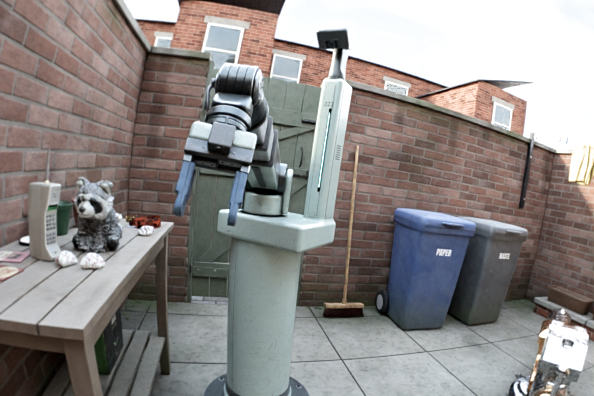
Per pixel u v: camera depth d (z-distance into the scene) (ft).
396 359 6.447
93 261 2.147
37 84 2.303
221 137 1.325
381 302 8.655
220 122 1.393
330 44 3.363
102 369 3.202
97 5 3.062
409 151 8.773
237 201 1.393
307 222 3.617
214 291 7.604
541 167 10.868
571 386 5.737
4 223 2.124
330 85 3.572
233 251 3.737
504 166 10.161
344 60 3.610
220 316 7.065
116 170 5.451
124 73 4.891
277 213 3.702
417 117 8.654
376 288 9.248
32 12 1.779
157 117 6.338
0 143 1.897
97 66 3.691
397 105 8.381
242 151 1.422
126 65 4.896
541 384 3.997
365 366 6.036
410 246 7.637
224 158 1.389
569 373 3.680
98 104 4.065
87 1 2.768
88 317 1.489
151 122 6.309
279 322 3.857
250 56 20.885
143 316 6.227
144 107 6.176
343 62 3.599
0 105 1.767
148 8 29.875
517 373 6.246
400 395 5.217
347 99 3.755
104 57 3.844
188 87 6.448
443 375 5.997
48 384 2.834
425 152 8.960
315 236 3.622
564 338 3.942
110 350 3.345
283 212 3.725
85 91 3.528
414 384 5.597
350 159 8.208
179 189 1.303
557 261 10.708
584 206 9.800
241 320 3.746
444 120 8.989
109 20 3.600
